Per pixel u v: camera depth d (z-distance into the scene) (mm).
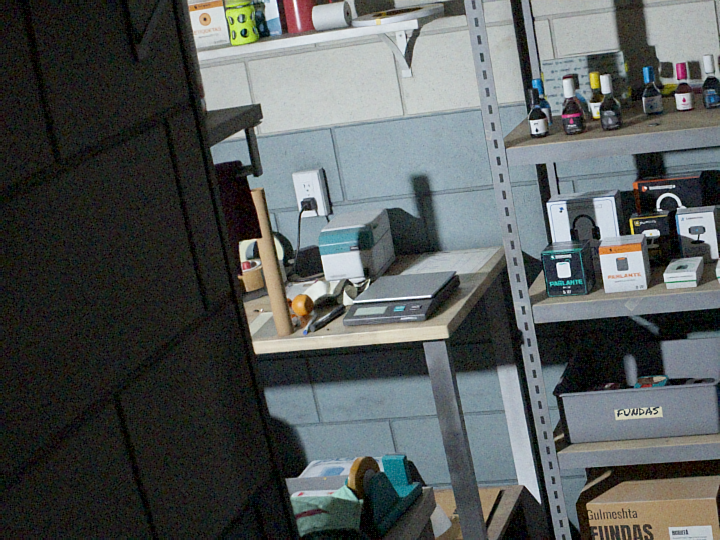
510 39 3450
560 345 3710
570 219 3364
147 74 1283
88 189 1170
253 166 1578
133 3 1252
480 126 3532
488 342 3729
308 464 3912
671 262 3283
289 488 2055
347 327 3143
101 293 1182
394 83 3516
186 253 1342
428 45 3475
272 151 3610
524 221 3605
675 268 3235
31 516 1050
